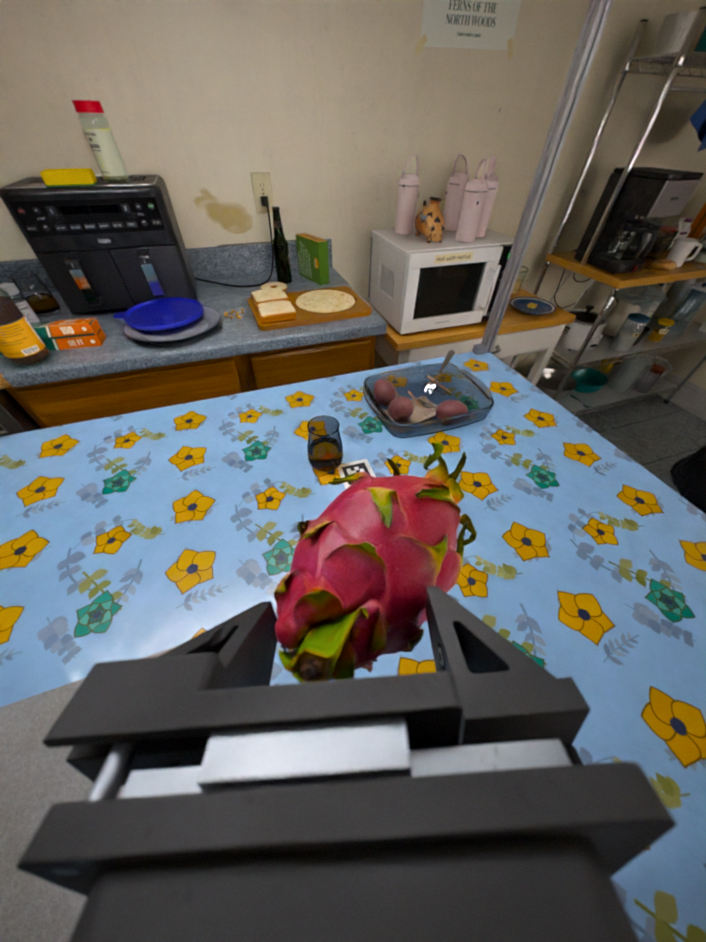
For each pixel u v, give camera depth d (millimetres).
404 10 997
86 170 831
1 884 326
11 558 570
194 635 489
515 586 547
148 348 901
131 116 969
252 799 55
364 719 65
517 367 2285
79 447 763
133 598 525
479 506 660
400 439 796
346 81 1061
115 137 987
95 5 828
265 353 1024
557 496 681
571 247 1758
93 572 554
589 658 475
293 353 1035
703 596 540
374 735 63
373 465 735
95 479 696
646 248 1509
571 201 1509
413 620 123
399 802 52
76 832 53
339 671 108
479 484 701
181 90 966
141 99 954
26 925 310
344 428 822
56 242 894
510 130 1300
